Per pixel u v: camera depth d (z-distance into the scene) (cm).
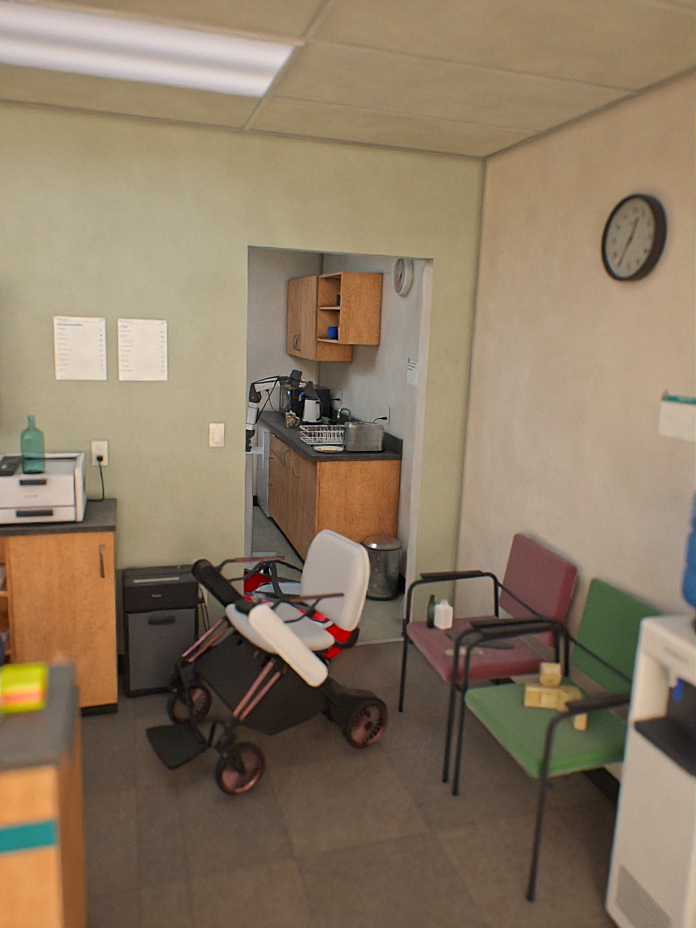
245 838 247.6
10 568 292.3
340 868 235.8
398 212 353.9
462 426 387.4
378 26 205.3
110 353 326.8
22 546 290.1
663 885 196.3
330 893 225.4
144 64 241.5
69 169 307.4
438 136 322.7
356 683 356.8
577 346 291.6
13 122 297.9
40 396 321.5
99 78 261.6
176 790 271.1
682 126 235.0
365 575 293.3
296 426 583.8
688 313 234.0
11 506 287.7
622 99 259.7
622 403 265.9
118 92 277.3
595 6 187.0
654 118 247.2
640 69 230.5
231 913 216.3
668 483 244.1
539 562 302.7
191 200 324.4
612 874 217.2
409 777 284.6
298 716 285.2
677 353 239.0
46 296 314.3
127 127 310.9
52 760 115.3
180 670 303.9
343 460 467.1
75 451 330.6
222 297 336.7
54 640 301.3
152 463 342.1
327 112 292.4
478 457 375.4
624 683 247.2
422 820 260.3
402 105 278.9
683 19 192.6
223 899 221.4
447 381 379.6
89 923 210.7
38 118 300.3
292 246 341.8
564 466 301.9
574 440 294.8
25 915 132.8
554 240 305.7
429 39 213.2
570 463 297.8
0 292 308.7
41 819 130.0
